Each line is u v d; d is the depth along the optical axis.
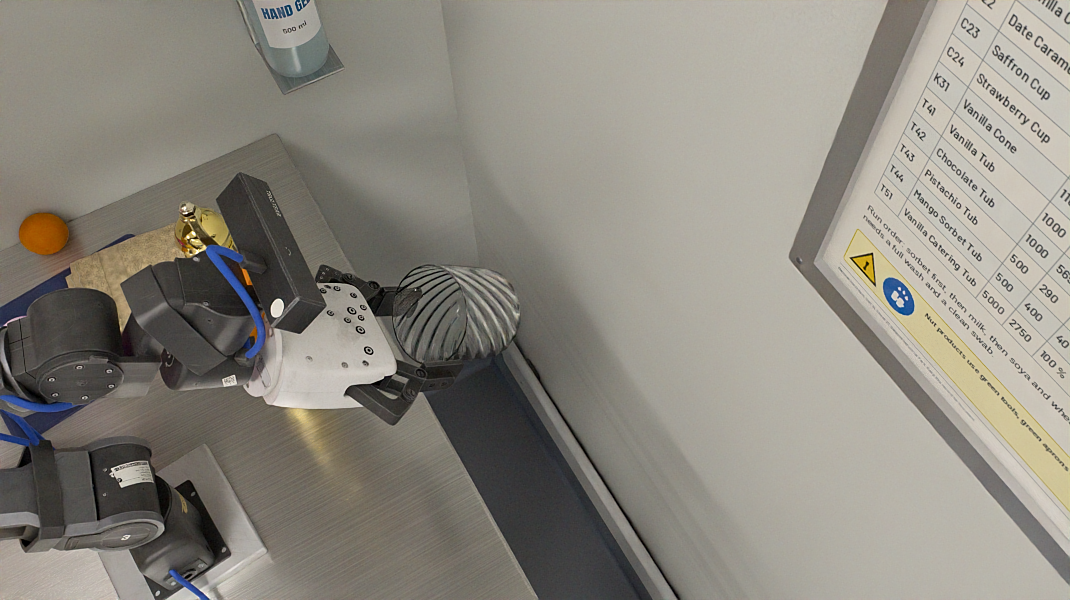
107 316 0.611
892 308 0.575
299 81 1.015
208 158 1.160
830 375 0.695
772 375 0.786
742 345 0.813
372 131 1.275
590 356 1.290
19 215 1.078
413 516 0.923
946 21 0.430
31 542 0.760
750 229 0.703
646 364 1.081
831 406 0.716
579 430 1.574
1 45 0.909
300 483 0.944
